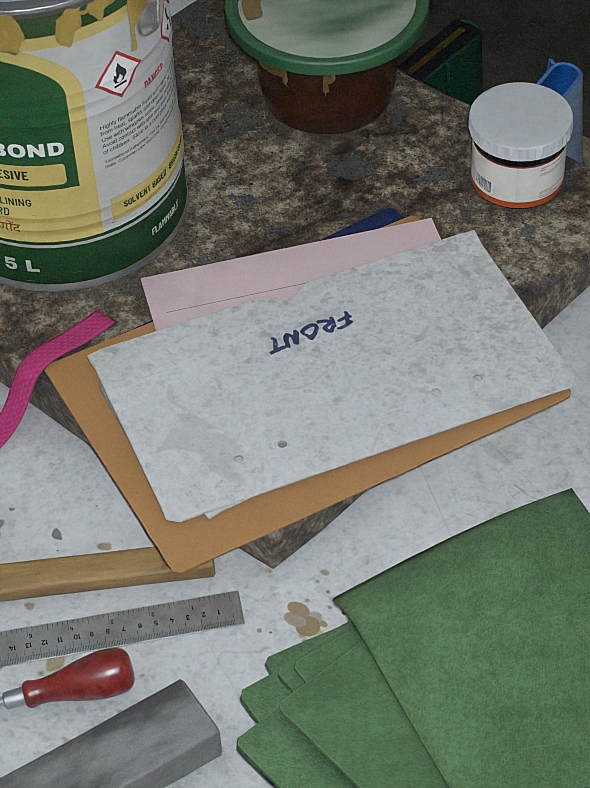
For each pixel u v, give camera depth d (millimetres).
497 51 2801
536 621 1141
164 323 1351
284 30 1440
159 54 1302
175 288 1373
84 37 1236
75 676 1184
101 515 1296
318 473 1255
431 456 1267
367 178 1451
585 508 1206
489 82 2756
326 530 1281
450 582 1157
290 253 1391
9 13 1208
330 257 1387
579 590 1152
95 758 1143
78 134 1287
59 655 1222
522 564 1164
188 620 1236
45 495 1309
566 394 1297
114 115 1292
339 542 1274
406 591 1157
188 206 1438
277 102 1474
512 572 1161
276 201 1439
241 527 1234
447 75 1883
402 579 1167
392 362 1315
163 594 1252
